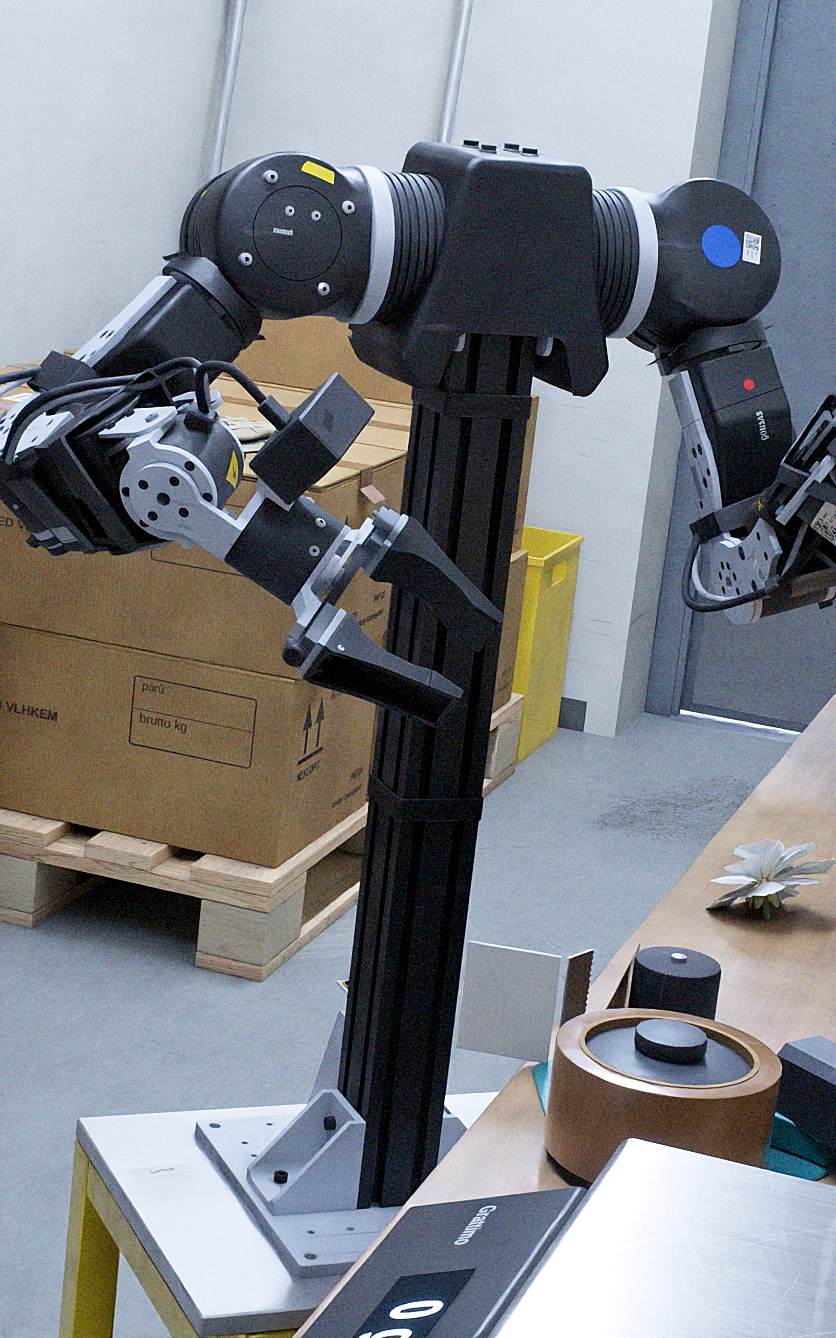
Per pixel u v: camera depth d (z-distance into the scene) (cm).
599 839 448.3
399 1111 195.2
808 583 179.9
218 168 500.4
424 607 185.1
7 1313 273.7
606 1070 116.5
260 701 367.0
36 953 370.4
